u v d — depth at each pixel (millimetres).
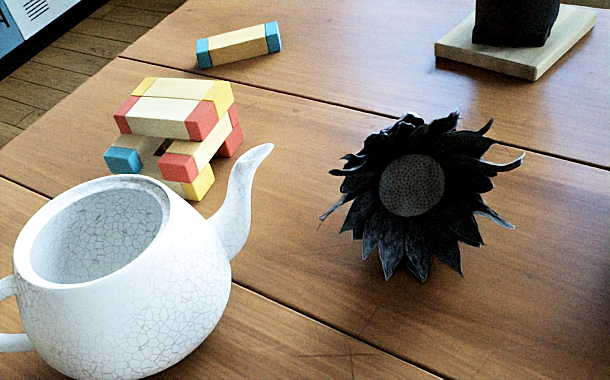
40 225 351
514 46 453
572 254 346
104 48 2320
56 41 2466
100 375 331
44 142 557
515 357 317
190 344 335
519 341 322
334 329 356
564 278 338
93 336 314
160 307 315
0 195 523
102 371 328
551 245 353
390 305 355
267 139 478
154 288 311
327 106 485
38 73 2332
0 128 2145
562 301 329
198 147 435
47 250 382
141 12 2434
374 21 545
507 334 326
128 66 605
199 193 449
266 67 542
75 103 586
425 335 338
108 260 416
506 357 318
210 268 335
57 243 388
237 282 397
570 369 305
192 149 435
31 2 2271
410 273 366
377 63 504
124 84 585
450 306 345
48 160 537
